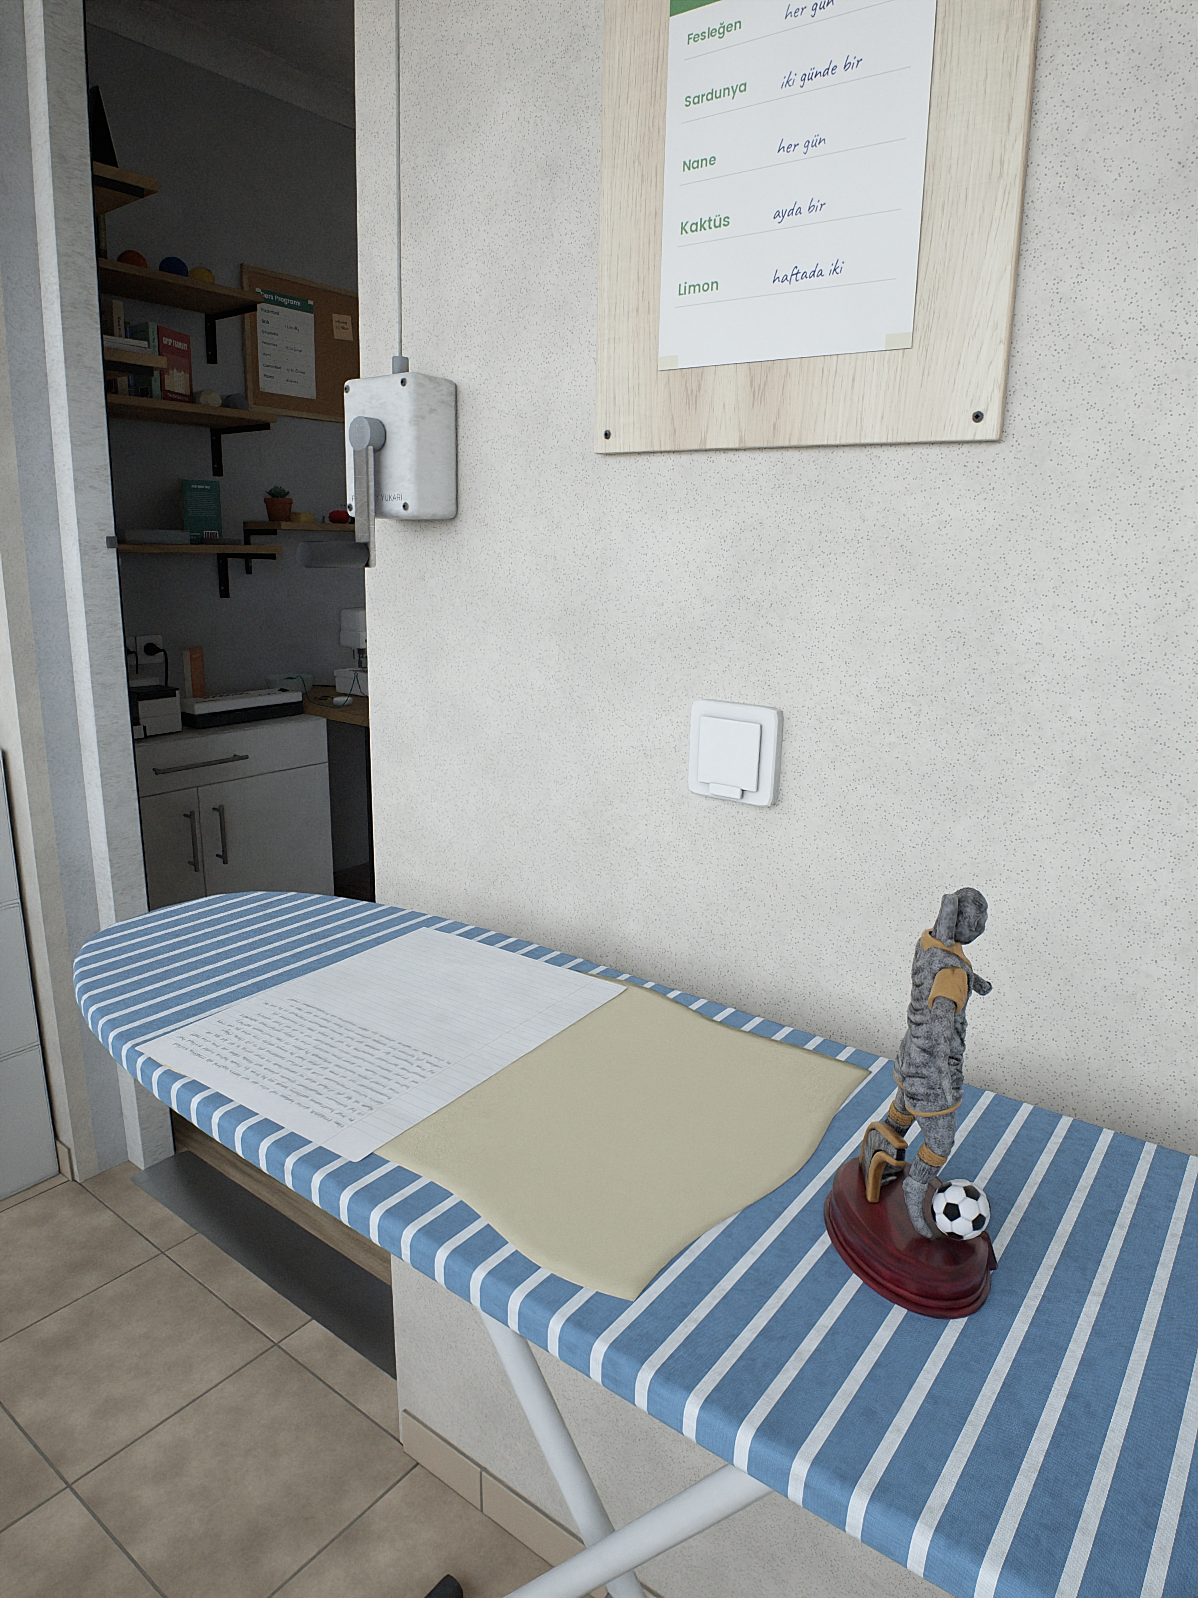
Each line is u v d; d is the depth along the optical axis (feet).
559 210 2.725
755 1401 1.288
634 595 2.814
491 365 2.970
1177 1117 2.189
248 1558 3.850
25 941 5.829
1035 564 2.163
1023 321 2.083
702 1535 3.358
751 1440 1.236
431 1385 4.182
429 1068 2.105
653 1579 3.559
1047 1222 1.655
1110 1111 2.277
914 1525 1.118
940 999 1.342
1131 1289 1.497
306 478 10.457
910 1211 1.496
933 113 2.073
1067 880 2.245
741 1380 1.322
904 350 2.209
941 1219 1.472
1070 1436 1.235
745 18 2.271
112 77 8.152
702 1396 1.295
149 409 8.147
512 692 3.161
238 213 9.306
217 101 8.926
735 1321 1.428
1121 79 1.885
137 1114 6.206
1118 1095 2.260
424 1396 4.232
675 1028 2.315
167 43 8.409
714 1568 3.354
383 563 3.410
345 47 8.892
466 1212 1.653
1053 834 2.246
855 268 2.234
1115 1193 1.734
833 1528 3.002
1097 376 2.019
